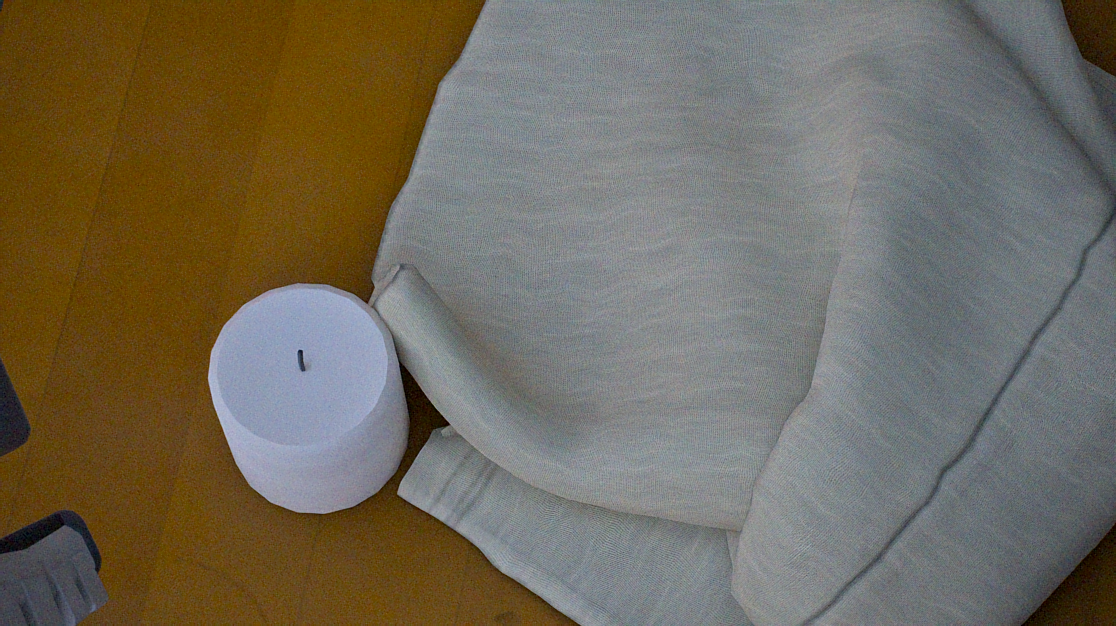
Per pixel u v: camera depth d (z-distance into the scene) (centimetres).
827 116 71.4
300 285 68.2
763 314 68.5
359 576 69.4
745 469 66.4
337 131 75.1
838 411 64.8
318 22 76.7
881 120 69.4
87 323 72.8
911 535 65.2
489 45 75.0
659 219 70.8
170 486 70.7
